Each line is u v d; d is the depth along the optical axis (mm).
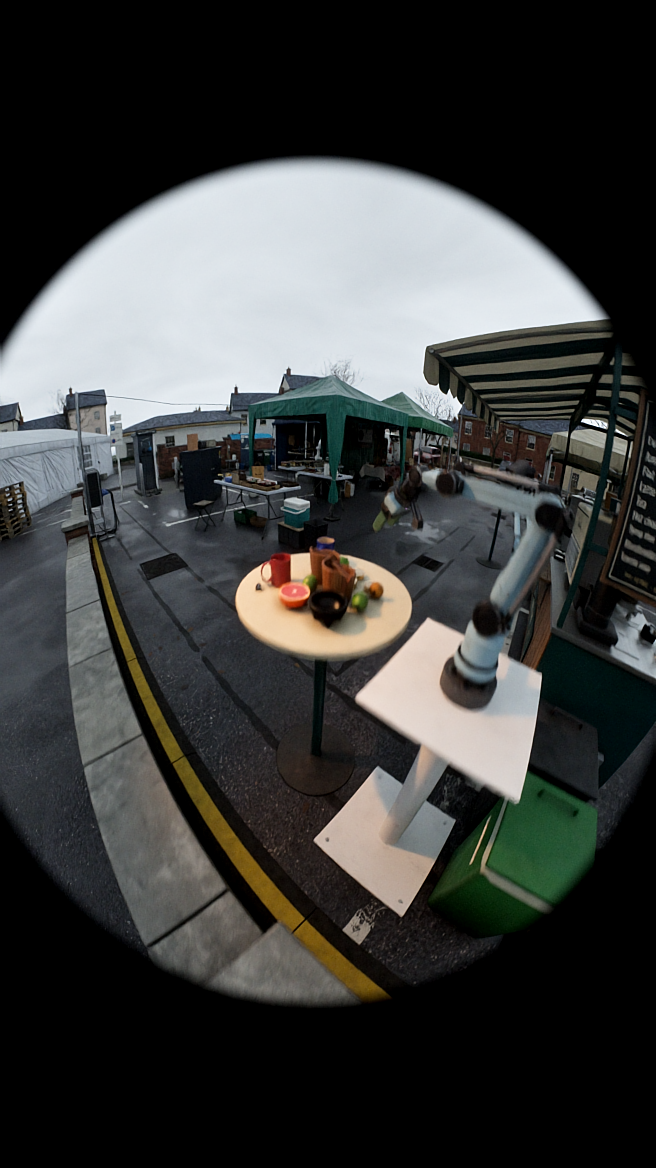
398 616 938
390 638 840
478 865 571
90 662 1108
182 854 543
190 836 592
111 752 760
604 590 894
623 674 808
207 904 449
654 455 537
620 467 3144
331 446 5140
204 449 5910
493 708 603
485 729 553
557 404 1713
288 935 332
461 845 928
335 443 5071
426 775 779
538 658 1180
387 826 1025
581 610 1063
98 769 691
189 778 1293
